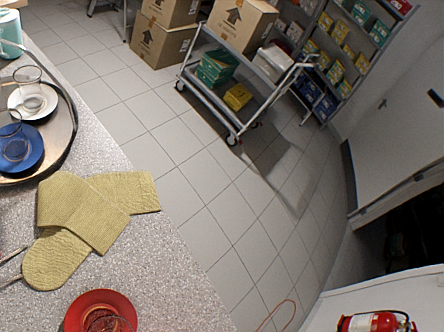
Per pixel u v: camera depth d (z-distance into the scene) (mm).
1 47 525
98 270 342
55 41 2144
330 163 1354
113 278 335
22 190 414
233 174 1377
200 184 1356
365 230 880
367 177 812
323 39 1200
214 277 1066
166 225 372
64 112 495
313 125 1596
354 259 799
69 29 2260
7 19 492
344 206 1104
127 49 2058
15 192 413
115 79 1838
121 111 1664
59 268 343
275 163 1400
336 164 1340
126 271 339
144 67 1919
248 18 900
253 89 1813
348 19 677
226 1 968
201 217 1250
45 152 447
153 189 403
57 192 383
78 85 1809
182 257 343
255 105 1441
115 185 410
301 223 1135
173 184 1367
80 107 506
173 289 318
